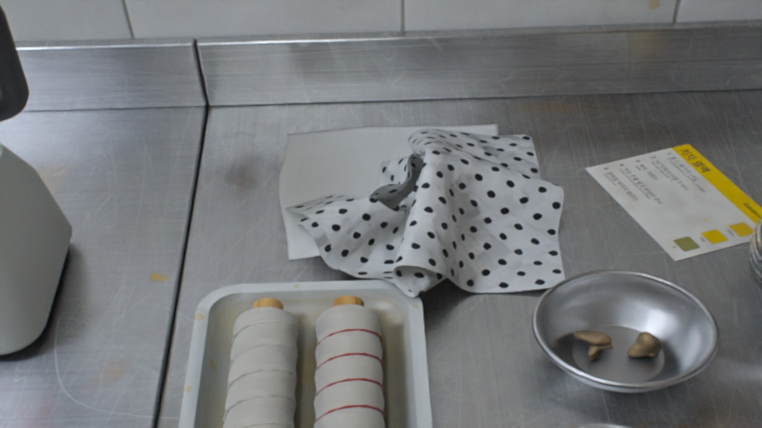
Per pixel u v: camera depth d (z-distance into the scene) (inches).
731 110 42.96
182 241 37.80
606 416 31.50
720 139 41.53
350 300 33.37
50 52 41.76
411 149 41.50
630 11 41.68
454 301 35.21
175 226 38.40
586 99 43.80
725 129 42.01
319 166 40.82
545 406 31.83
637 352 32.63
